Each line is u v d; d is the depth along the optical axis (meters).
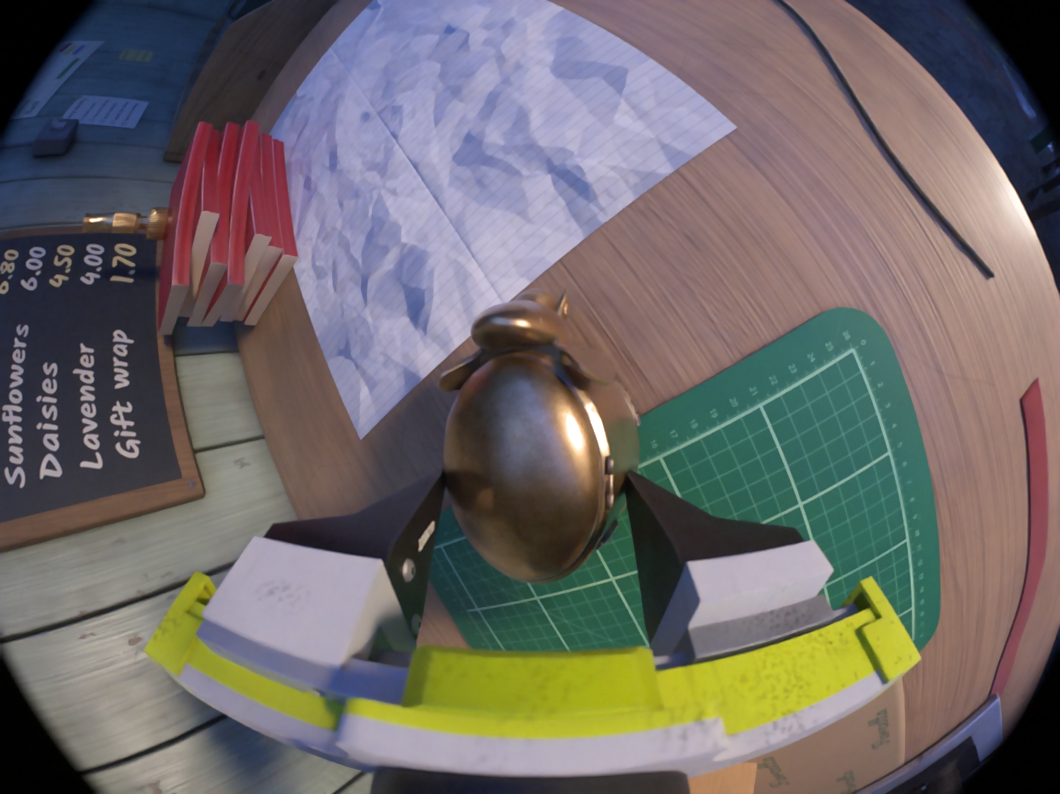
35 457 0.095
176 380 0.266
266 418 0.332
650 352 0.160
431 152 0.200
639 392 0.164
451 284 0.203
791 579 0.062
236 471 0.299
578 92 0.155
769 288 0.133
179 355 0.293
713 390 0.147
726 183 0.134
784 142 0.116
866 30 0.066
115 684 0.080
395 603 0.077
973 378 0.083
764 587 0.062
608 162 0.155
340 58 0.243
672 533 0.085
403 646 0.078
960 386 0.088
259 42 0.270
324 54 0.258
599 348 0.171
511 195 0.180
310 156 0.264
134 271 0.246
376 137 0.222
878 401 0.112
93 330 0.185
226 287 0.225
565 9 0.146
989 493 0.076
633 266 0.159
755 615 0.065
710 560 0.071
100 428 0.172
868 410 0.114
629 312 0.162
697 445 0.152
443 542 0.225
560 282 0.175
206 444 0.282
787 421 0.133
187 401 0.281
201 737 0.116
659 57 0.133
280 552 0.070
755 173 0.126
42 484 0.096
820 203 0.115
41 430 0.108
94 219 0.135
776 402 0.135
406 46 0.203
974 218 0.068
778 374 0.133
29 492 0.079
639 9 0.129
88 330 0.179
